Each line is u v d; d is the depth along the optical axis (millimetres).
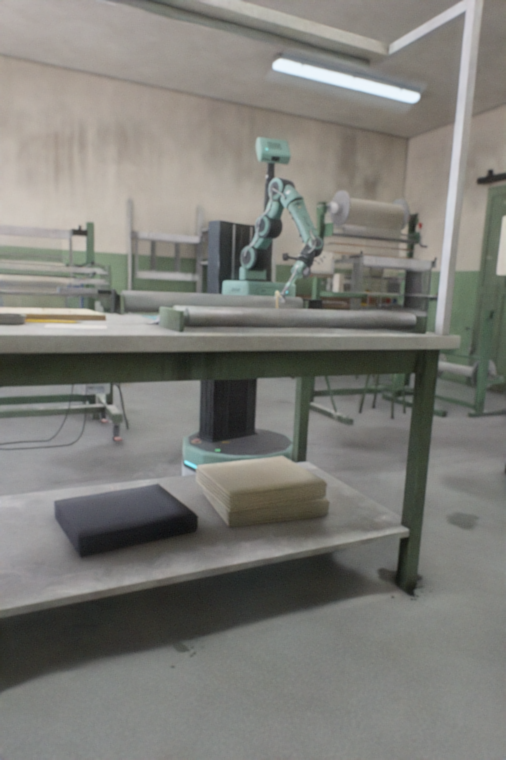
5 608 1249
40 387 5005
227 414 2605
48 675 1346
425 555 2059
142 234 5538
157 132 5616
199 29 4284
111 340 1202
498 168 5719
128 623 1567
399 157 6942
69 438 3405
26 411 3322
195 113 5749
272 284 2403
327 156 6502
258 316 1430
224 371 1387
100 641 1483
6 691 1288
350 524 1785
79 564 1457
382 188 6913
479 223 5970
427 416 1701
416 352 1650
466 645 1533
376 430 3943
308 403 2404
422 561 2011
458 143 1549
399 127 6541
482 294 5850
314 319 1504
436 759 1150
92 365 1242
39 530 1645
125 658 1420
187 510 1694
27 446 3203
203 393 2589
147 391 5034
